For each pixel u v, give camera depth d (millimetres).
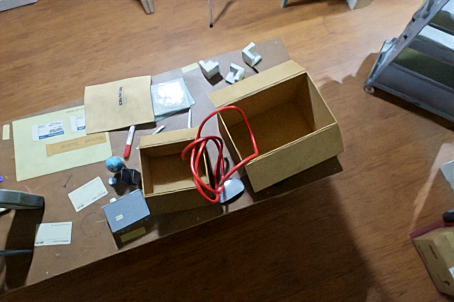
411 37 1600
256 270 1831
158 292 1797
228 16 2330
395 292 1798
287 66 1047
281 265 1839
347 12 2342
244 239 1880
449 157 2025
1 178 1112
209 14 2335
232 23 2313
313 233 1890
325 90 2160
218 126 1110
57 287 1804
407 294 1795
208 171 1090
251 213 1924
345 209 1931
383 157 2025
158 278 1819
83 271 1829
